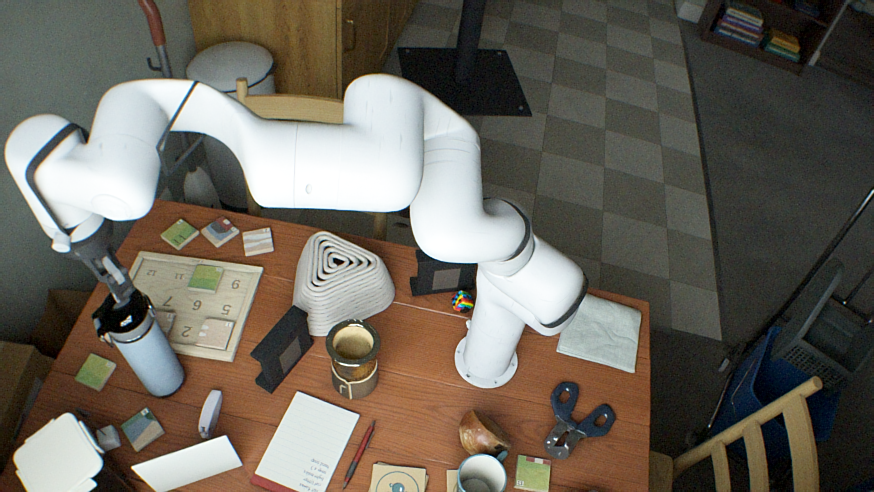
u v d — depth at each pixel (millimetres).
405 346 1165
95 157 454
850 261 2715
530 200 2488
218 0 1778
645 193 2648
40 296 1465
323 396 1083
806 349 1637
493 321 987
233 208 2184
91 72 1420
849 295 1668
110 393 1006
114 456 952
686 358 2212
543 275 784
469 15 2484
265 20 1843
